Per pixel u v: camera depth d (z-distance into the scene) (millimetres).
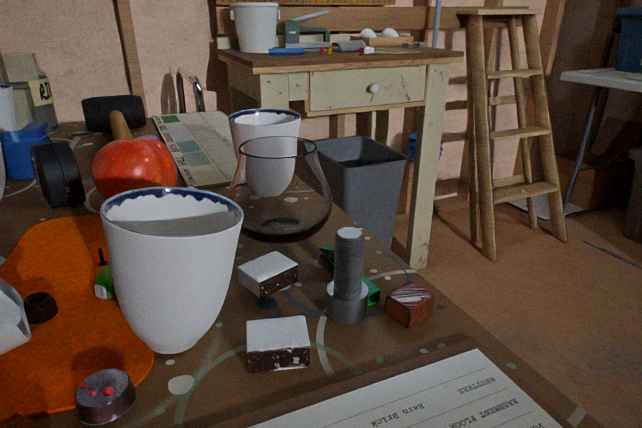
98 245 412
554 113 2644
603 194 2469
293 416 239
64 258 391
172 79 1712
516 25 2153
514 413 242
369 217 1748
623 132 2573
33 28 1480
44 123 645
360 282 312
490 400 249
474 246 2107
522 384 261
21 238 424
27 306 304
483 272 1902
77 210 490
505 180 2188
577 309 1672
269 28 1488
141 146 456
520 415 240
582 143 2173
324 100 1442
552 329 1569
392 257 399
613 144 2610
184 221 306
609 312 1657
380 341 299
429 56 1505
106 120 766
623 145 2563
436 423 236
